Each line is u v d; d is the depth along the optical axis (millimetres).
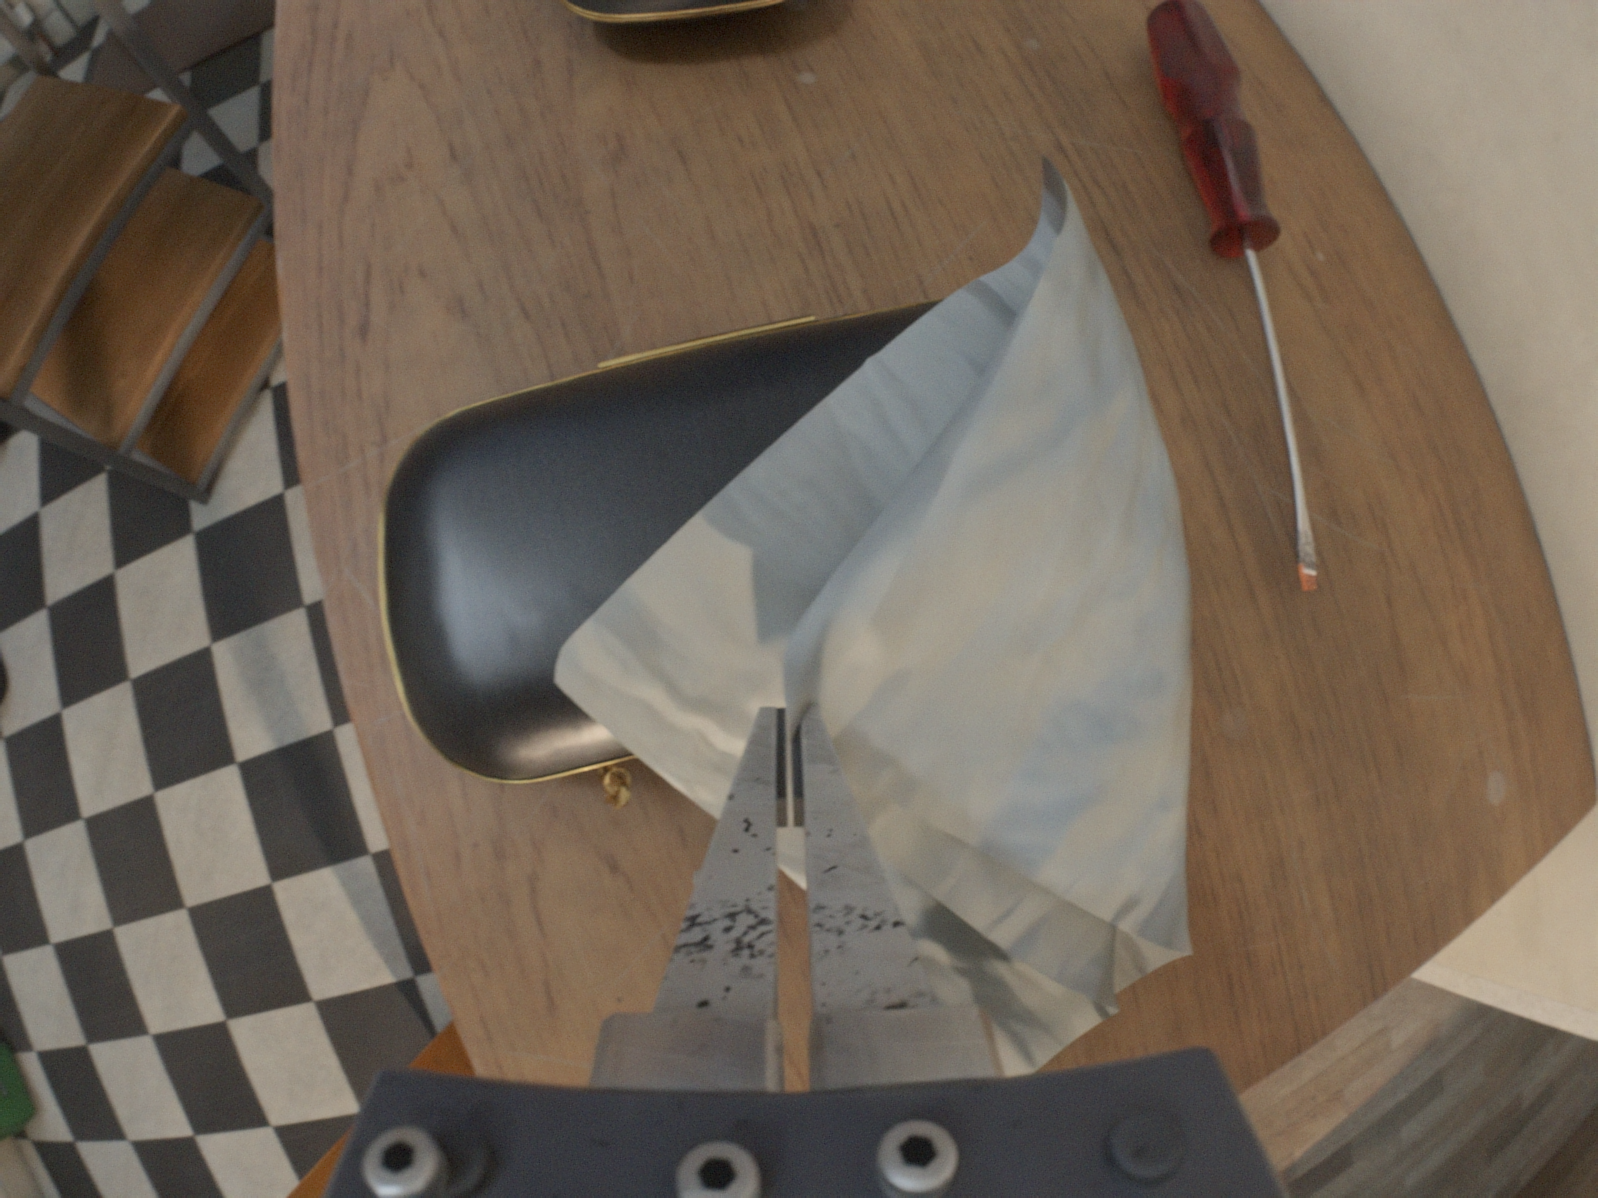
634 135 224
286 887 969
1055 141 237
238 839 970
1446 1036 1083
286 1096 914
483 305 211
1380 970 205
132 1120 863
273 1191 881
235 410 1017
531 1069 182
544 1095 53
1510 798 219
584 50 228
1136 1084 52
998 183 232
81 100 627
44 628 974
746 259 220
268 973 944
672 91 227
